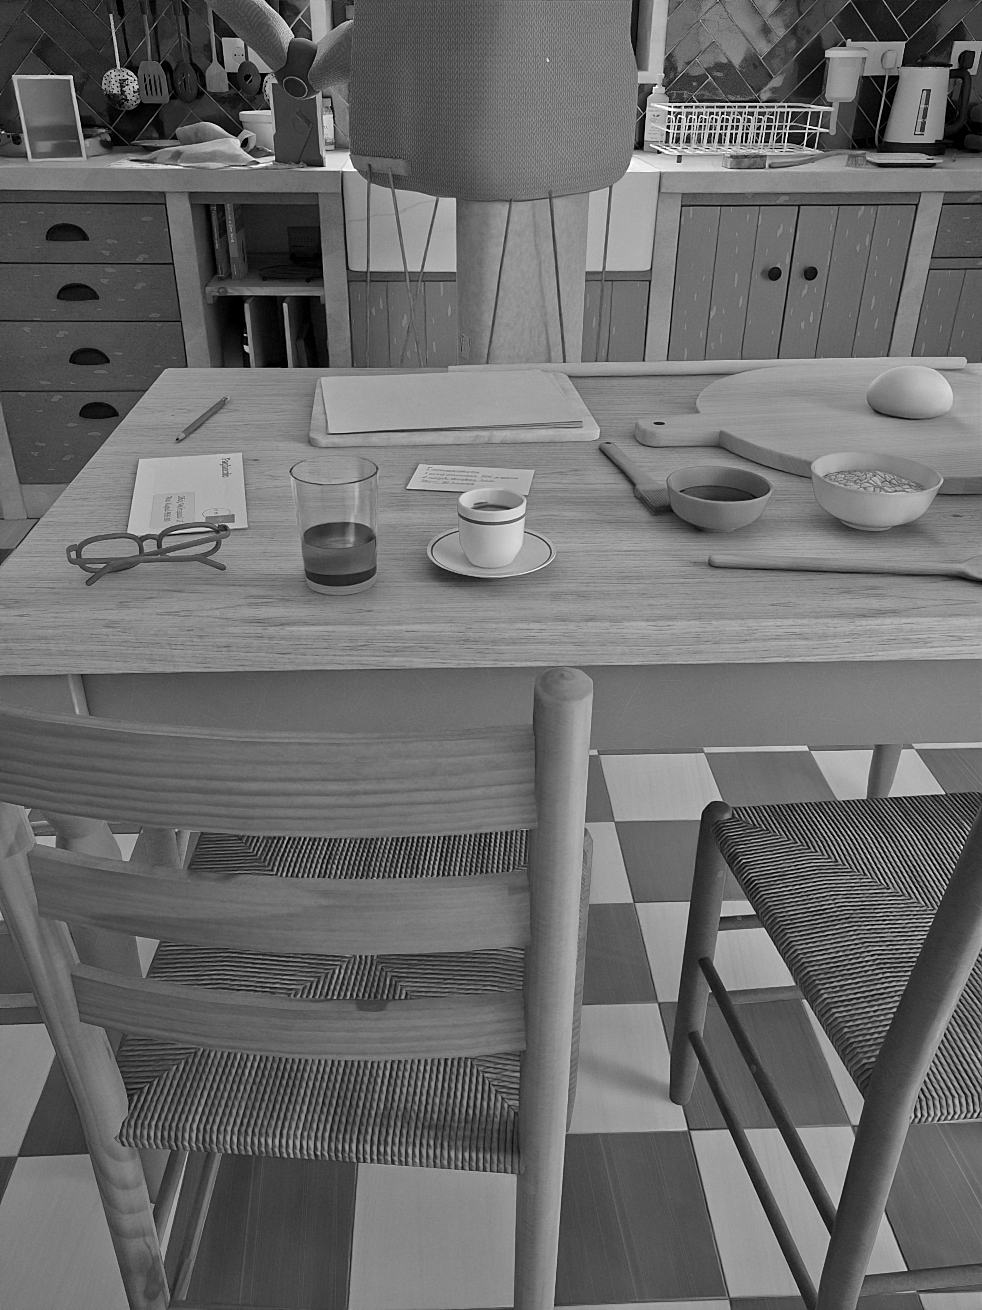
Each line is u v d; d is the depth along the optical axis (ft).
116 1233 2.841
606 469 3.854
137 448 4.015
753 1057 3.633
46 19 9.652
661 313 9.252
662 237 8.951
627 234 8.804
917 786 6.404
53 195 8.607
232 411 4.435
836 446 3.885
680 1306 3.755
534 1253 2.747
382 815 1.896
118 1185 2.743
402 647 2.823
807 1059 4.667
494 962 3.120
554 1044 2.304
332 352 9.287
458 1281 3.822
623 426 4.297
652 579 3.052
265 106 10.052
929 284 9.254
